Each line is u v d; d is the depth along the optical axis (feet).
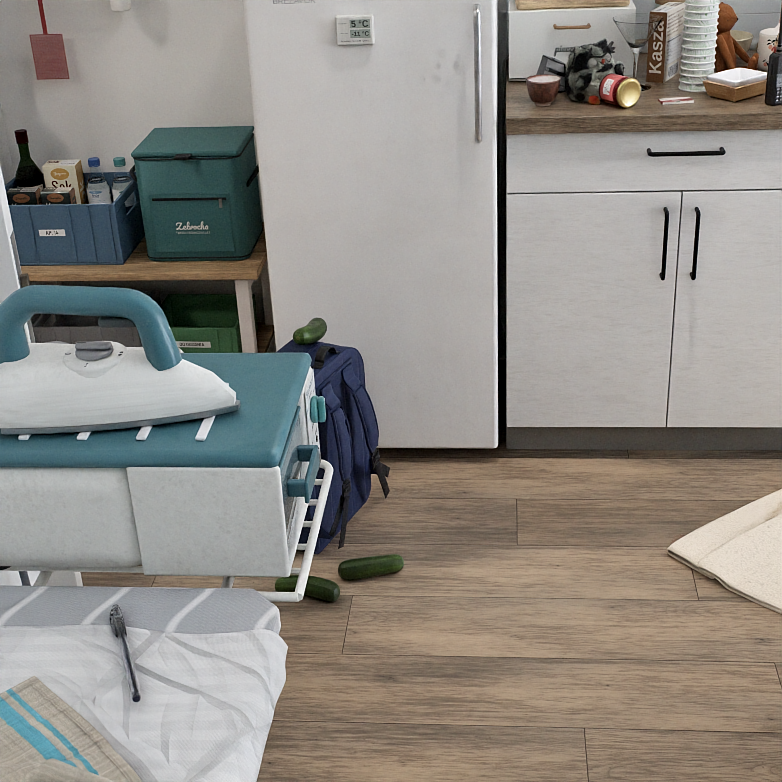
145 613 3.923
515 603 8.672
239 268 10.581
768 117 8.826
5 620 3.922
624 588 8.774
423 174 9.230
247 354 4.543
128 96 11.209
